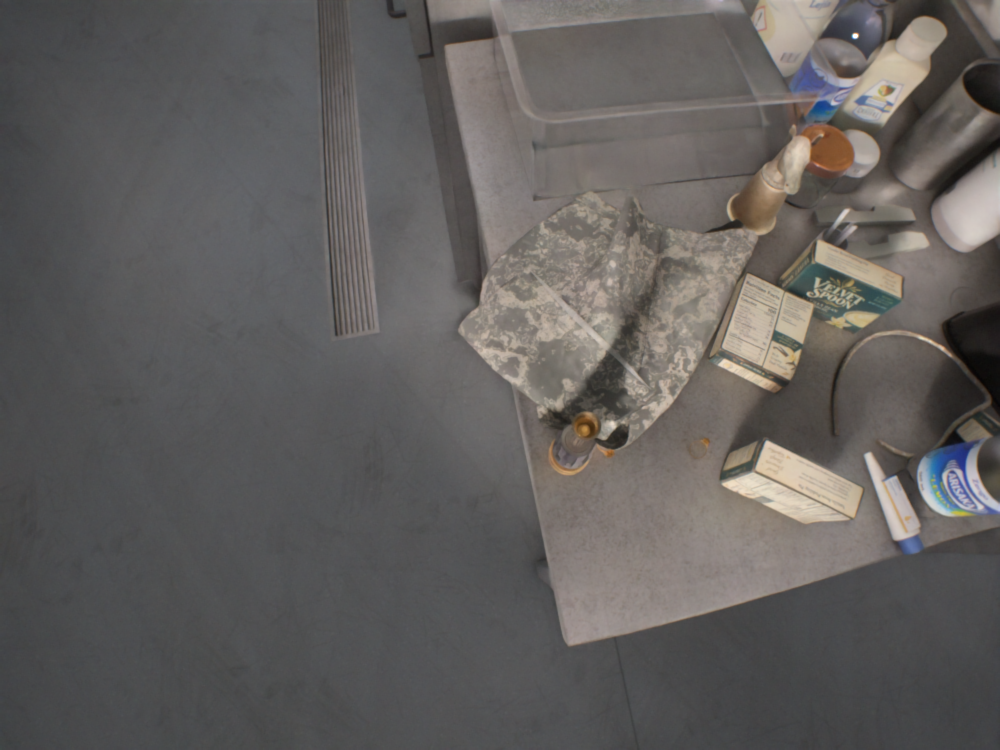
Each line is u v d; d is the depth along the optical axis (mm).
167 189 1717
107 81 1881
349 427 1466
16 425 1456
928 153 600
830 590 1333
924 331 586
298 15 1985
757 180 568
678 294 590
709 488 530
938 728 1226
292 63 1897
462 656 1288
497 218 624
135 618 1297
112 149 1776
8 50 1926
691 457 540
